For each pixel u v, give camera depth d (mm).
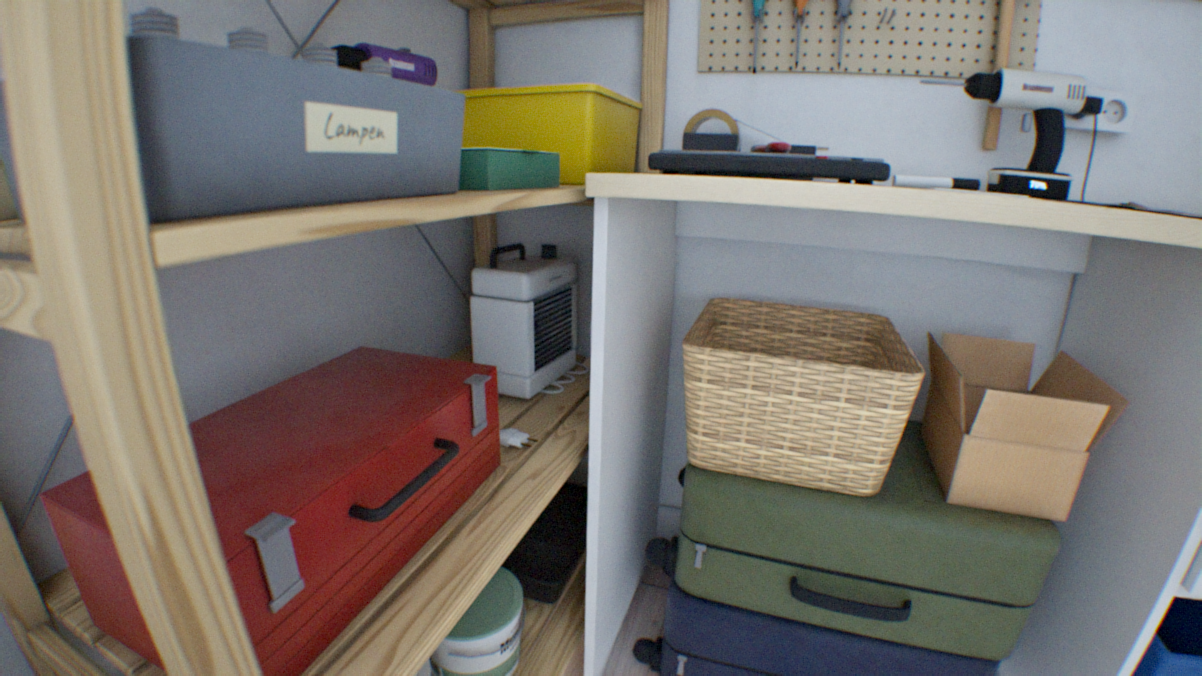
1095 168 823
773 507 767
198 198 258
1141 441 639
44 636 430
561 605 999
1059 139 742
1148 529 595
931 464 830
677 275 1152
